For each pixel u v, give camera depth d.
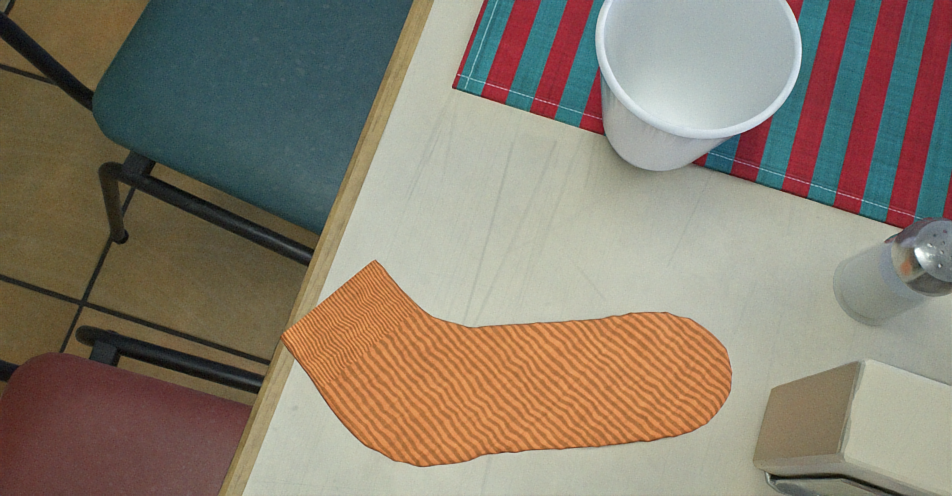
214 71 0.878
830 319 0.510
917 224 0.440
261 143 0.858
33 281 1.278
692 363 0.499
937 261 0.429
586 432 0.488
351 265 0.516
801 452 0.414
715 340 0.502
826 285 0.515
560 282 0.514
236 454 0.489
